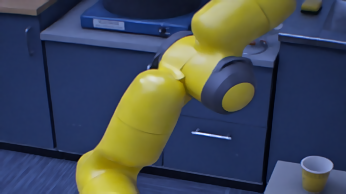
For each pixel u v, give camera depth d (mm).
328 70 2671
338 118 2796
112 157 1328
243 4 1205
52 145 3319
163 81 1253
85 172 1413
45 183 3288
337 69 2656
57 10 3015
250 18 1210
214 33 1213
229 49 1239
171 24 2797
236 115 2909
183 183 3287
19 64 3064
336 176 1845
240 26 1212
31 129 3293
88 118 3150
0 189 3250
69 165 3409
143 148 1304
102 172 1395
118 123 1296
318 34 2607
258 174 3074
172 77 1270
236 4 1206
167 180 3306
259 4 1207
